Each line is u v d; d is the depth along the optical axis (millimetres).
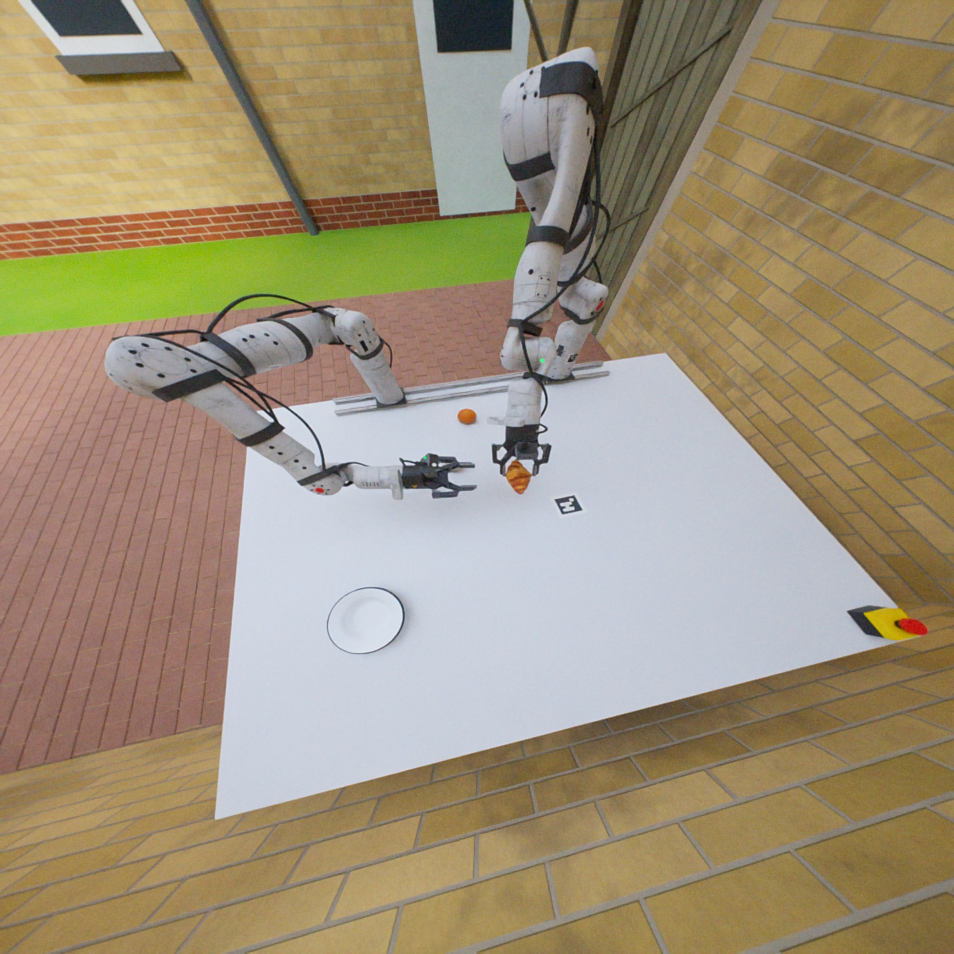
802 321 1043
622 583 672
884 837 356
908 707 549
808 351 1052
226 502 1610
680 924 315
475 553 706
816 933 289
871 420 951
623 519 747
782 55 898
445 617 639
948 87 669
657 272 1557
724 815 420
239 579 678
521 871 399
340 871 451
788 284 1050
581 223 457
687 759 531
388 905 390
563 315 2410
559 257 397
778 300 1092
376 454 843
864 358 924
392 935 357
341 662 599
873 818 379
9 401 1969
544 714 558
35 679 1222
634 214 1634
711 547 712
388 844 480
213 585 1400
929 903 294
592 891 361
